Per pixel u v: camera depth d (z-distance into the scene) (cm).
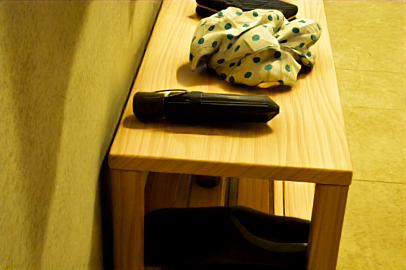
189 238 98.8
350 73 217.9
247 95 93.5
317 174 87.0
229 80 105.2
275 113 93.3
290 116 97.5
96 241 90.5
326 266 94.1
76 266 79.9
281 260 98.7
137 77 105.7
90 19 78.2
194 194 116.0
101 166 90.2
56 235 69.8
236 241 98.4
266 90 103.8
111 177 89.5
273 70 102.1
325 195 88.7
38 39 59.3
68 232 74.8
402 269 142.6
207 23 106.8
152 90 102.3
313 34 108.7
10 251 55.9
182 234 99.2
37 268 64.0
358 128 189.5
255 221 103.6
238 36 106.5
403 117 195.6
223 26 107.1
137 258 95.5
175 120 95.3
